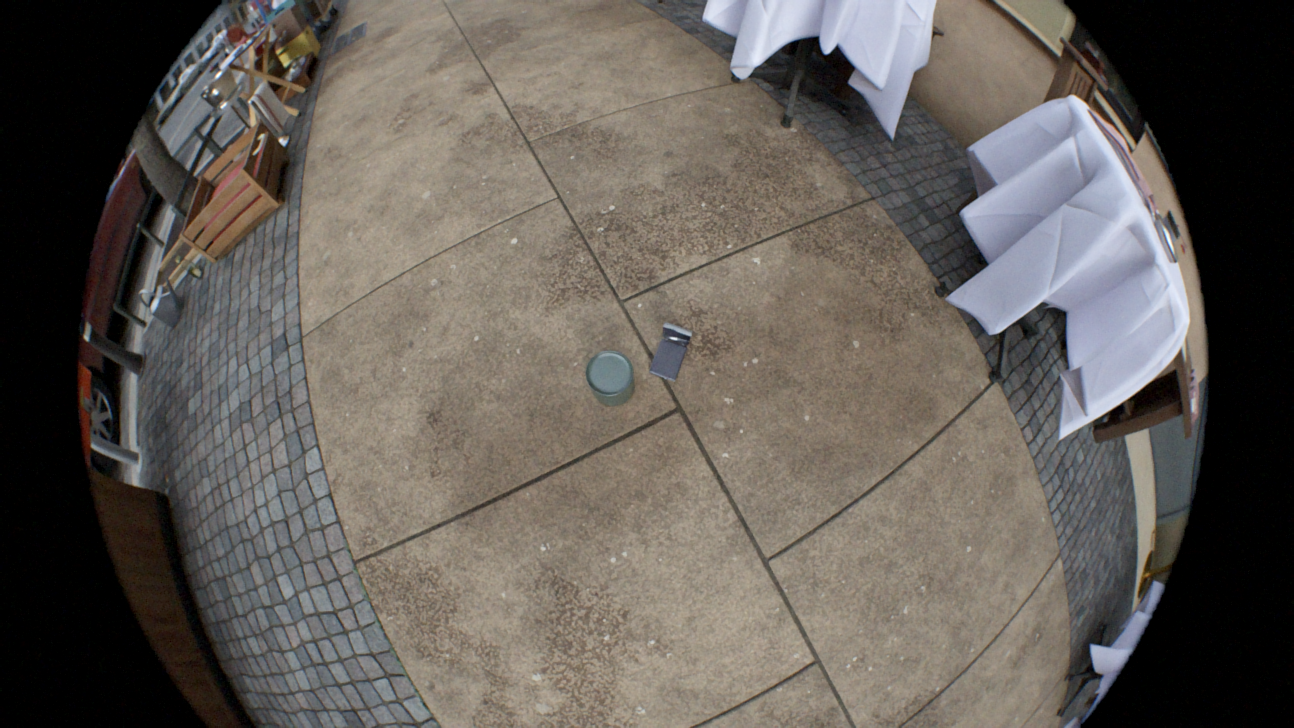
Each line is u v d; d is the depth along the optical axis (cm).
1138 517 70.5
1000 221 61.5
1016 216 57.3
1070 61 31.4
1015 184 51.4
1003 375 85.4
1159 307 25.1
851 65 108.8
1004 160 57.8
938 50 101.3
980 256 102.4
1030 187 49.3
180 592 57.8
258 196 99.8
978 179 82.7
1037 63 60.3
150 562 45.3
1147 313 27.9
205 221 83.5
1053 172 42.1
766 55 83.5
